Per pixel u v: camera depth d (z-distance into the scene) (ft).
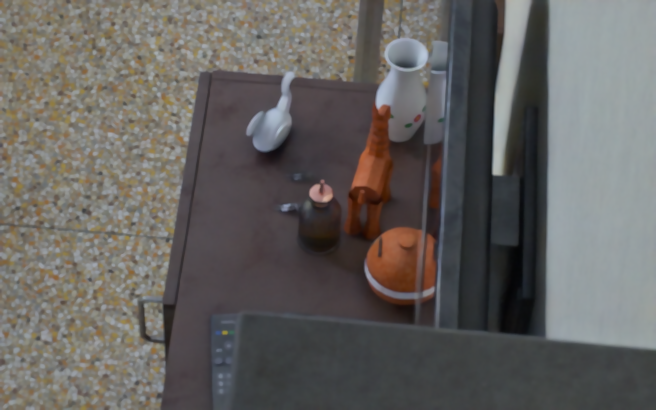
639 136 3.662
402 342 2.287
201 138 8.747
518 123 6.593
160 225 11.317
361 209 8.510
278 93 8.914
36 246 11.195
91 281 11.054
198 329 8.090
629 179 3.747
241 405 2.226
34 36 12.209
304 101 8.889
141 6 12.401
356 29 12.339
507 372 2.266
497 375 2.263
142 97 11.924
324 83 8.961
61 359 10.722
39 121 11.778
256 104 8.868
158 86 11.984
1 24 12.263
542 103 5.754
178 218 8.457
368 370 2.261
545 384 2.258
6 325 10.851
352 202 8.247
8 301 10.951
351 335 2.291
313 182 8.596
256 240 8.386
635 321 3.514
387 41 12.283
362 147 8.730
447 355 2.278
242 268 8.291
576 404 2.242
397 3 12.492
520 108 6.564
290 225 8.443
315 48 12.226
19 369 10.674
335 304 8.191
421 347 2.284
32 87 11.946
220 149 8.696
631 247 3.643
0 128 11.734
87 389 10.608
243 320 2.300
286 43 12.244
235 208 8.491
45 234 11.250
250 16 12.378
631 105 3.810
